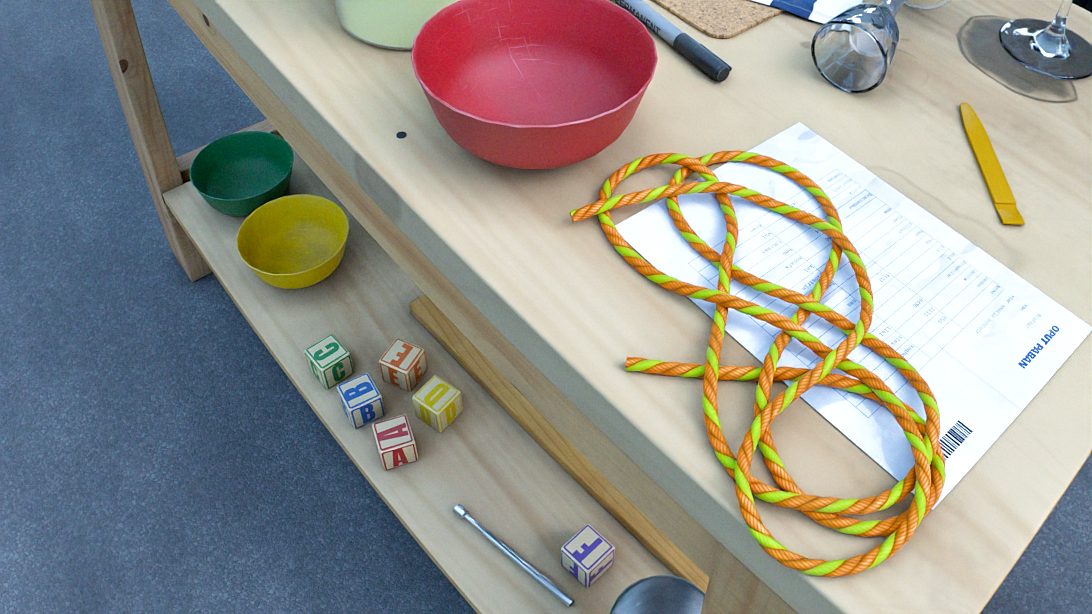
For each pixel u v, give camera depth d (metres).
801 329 0.479
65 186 1.484
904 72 0.714
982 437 0.456
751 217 0.561
